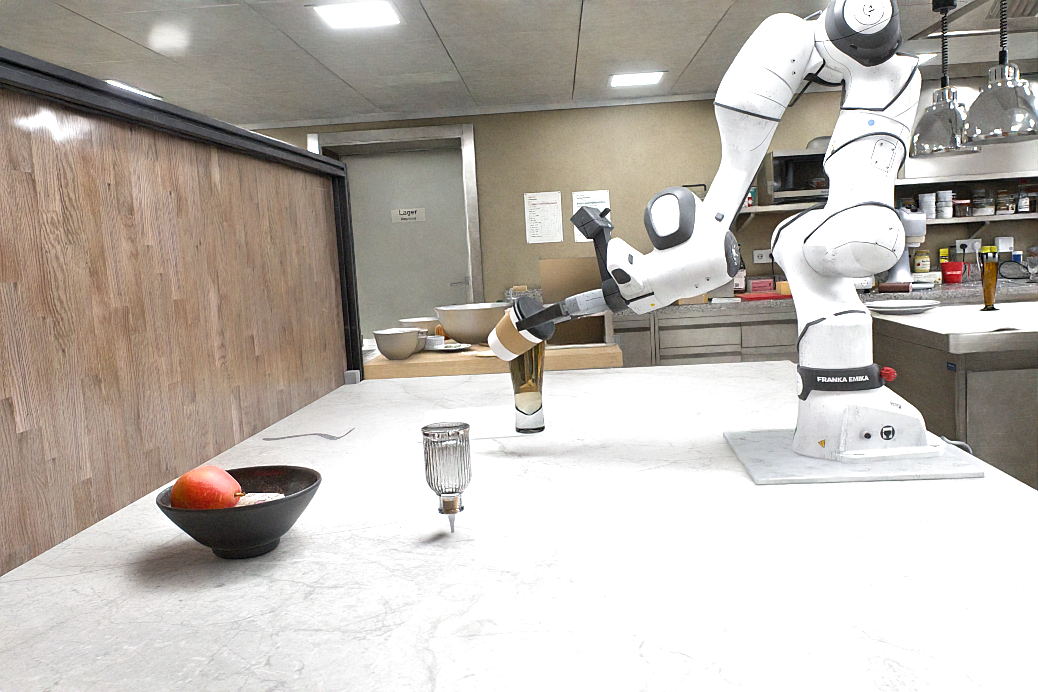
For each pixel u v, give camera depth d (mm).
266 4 2988
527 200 5391
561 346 2974
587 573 928
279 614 867
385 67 4080
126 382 1321
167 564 1035
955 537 971
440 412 1914
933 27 3903
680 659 725
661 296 1306
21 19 2995
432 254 5915
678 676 697
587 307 1327
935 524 1017
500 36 3621
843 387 1291
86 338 1223
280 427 1865
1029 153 4883
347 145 5425
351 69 4080
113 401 1283
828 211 1268
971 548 935
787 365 2327
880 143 1267
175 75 3990
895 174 1290
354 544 1068
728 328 4715
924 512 1062
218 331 1653
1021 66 4806
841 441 1285
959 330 2837
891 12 1229
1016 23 4037
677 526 1064
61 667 778
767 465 1286
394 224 5903
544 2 3161
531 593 883
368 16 3192
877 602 813
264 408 1861
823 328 1297
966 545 945
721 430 1584
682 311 4675
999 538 960
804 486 1201
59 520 1142
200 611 887
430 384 2363
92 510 1217
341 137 5383
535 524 1104
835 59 1302
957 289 4660
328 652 776
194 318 1556
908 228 4799
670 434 1575
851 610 799
